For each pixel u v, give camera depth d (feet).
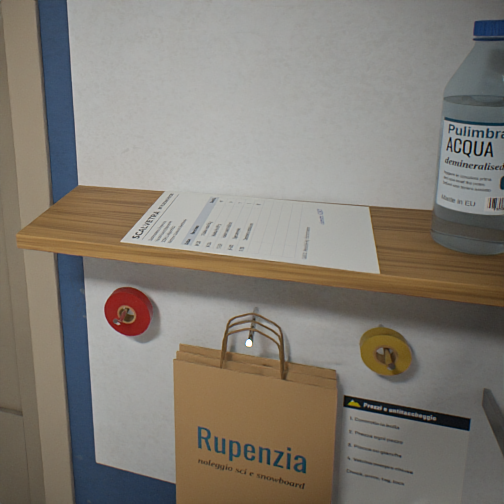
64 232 2.414
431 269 1.921
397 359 2.466
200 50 2.663
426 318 2.575
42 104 3.070
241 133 2.685
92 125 2.964
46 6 2.970
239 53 2.600
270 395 2.682
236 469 2.851
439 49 2.304
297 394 2.630
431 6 2.279
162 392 3.203
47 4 2.965
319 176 2.600
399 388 2.698
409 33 2.330
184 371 2.826
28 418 4.198
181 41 2.686
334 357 2.780
